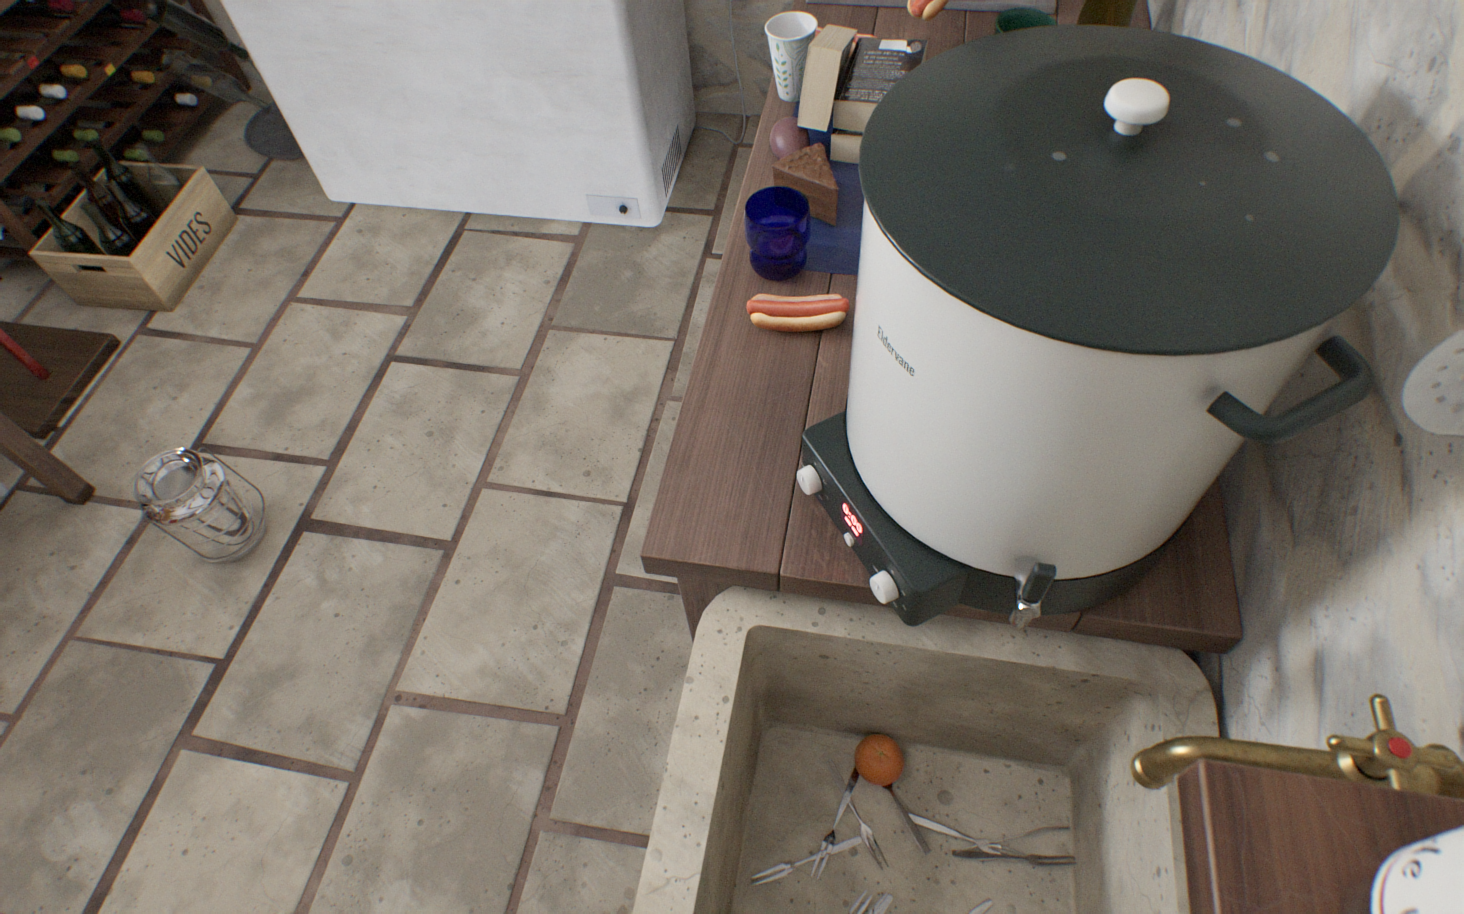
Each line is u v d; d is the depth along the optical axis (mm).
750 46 2621
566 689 1741
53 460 1961
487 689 1749
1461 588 553
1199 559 889
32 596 1922
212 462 1850
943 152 608
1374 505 657
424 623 1839
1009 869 1061
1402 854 297
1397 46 702
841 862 1075
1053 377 565
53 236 2350
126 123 2572
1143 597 868
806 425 1012
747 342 1089
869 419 770
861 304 713
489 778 1648
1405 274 653
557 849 1571
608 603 1850
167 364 2304
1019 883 1052
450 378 2227
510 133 2273
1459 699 542
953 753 1142
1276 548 802
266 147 2829
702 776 848
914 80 679
